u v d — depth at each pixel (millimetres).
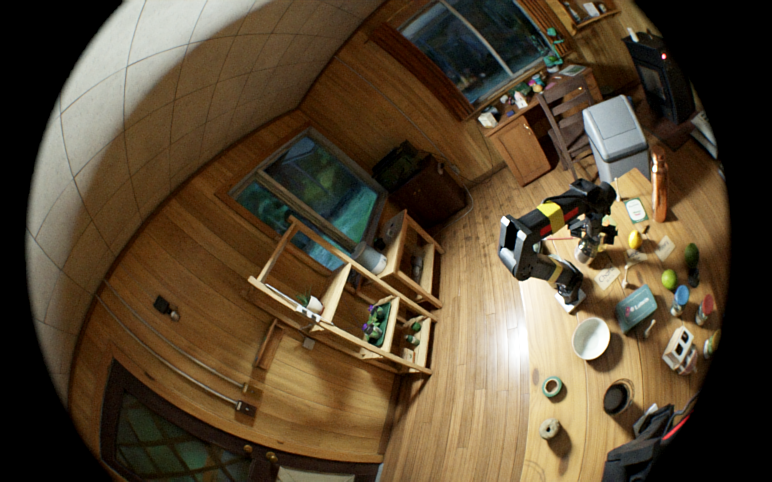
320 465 973
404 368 1670
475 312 1629
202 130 972
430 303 2102
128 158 466
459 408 1192
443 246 2479
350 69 1921
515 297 1411
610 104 503
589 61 963
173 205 1054
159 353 699
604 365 312
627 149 522
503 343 1274
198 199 1210
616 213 472
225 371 948
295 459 907
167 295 871
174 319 839
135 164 540
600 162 788
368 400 1478
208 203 1261
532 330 582
